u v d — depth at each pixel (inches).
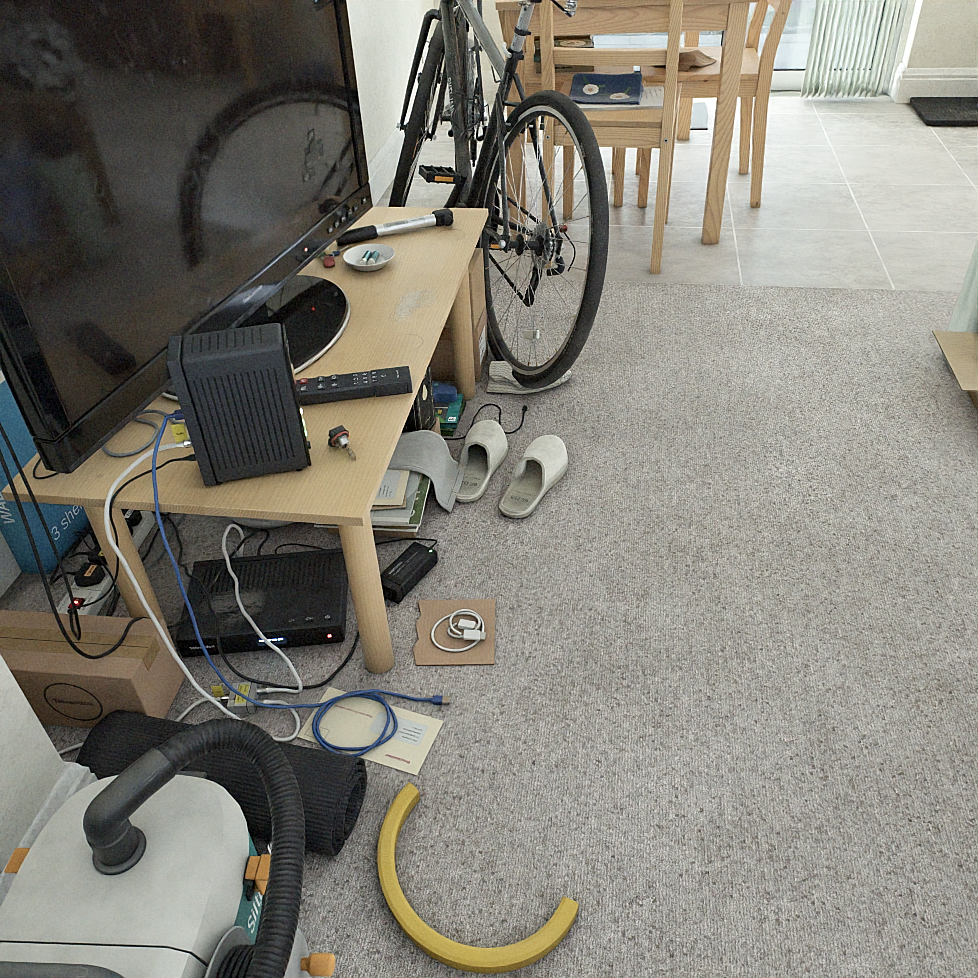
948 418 82.81
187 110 52.63
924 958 45.68
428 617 65.68
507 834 52.06
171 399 57.72
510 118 86.09
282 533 74.09
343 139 70.79
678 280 107.70
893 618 63.84
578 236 119.29
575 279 109.14
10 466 65.83
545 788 54.32
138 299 51.41
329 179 69.77
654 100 104.87
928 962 45.52
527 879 49.88
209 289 57.60
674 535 71.79
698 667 61.13
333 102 68.35
